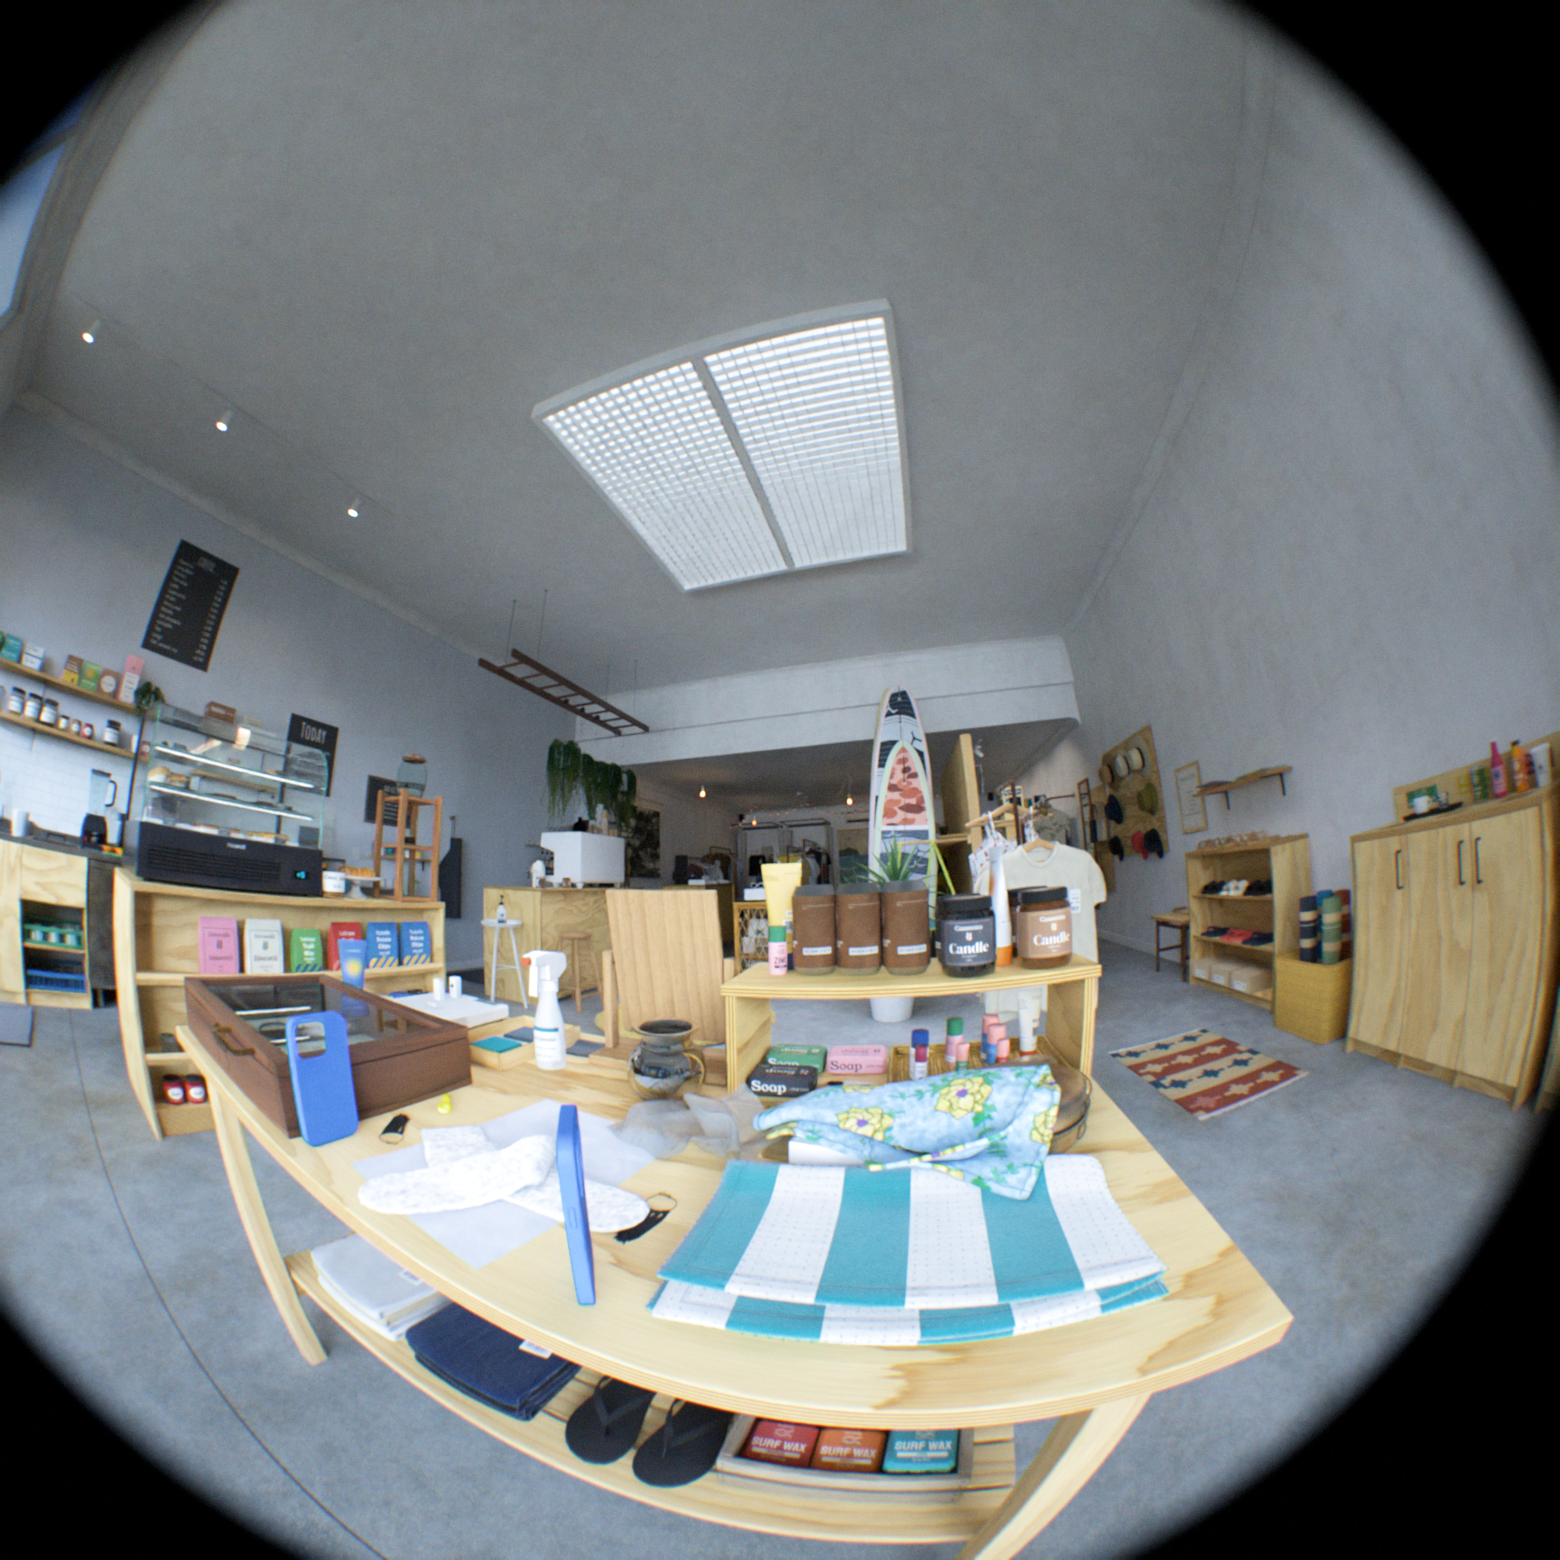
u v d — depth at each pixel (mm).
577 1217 220
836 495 3180
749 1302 203
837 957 670
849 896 668
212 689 2584
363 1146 350
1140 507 2854
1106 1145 311
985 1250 212
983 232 1317
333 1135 341
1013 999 1573
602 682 6709
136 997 772
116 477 1560
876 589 4548
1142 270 1189
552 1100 566
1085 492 2931
